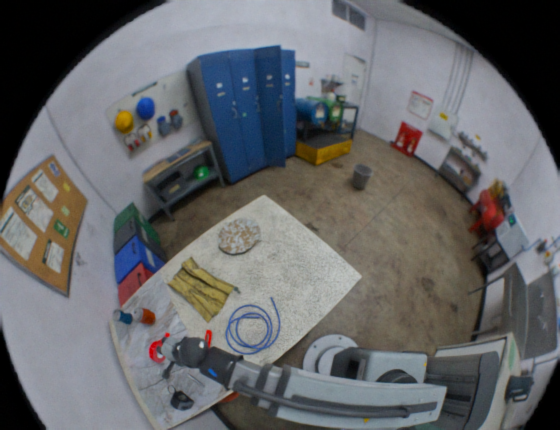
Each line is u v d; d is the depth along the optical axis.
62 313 0.257
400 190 2.057
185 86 0.851
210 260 0.735
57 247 0.311
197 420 0.675
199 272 0.678
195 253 0.755
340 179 2.110
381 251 1.574
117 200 1.259
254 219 0.832
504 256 0.936
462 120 1.035
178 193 1.685
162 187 1.627
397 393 0.207
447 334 1.114
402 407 0.183
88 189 0.773
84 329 0.374
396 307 1.309
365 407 0.202
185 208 1.959
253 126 1.533
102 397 0.241
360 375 0.390
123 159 1.007
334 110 1.764
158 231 1.810
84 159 0.571
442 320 1.191
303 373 0.272
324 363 1.031
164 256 1.571
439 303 1.277
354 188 2.021
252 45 0.723
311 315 0.616
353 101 2.419
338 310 1.334
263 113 1.427
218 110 1.119
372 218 1.775
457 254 1.534
